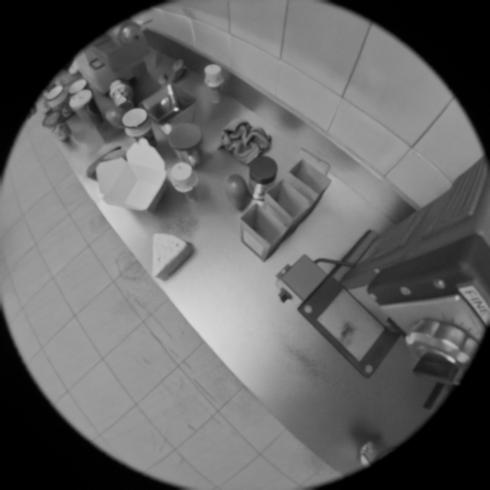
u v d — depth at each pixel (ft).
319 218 2.048
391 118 1.446
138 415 3.633
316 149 2.154
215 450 3.477
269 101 2.155
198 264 1.895
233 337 1.712
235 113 2.461
